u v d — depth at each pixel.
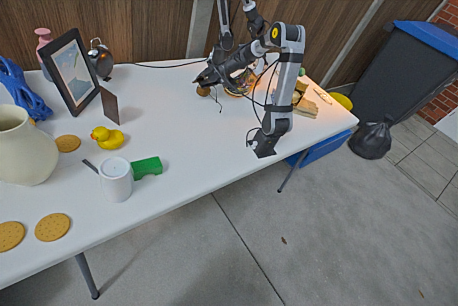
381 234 1.737
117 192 0.564
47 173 0.549
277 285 1.293
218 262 1.285
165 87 0.970
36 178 0.531
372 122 2.165
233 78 1.065
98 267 1.118
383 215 1.870
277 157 0.889
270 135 0.811
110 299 1.052
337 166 2.110
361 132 2.215
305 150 1.392
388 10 2.193
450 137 3.163
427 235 1.862
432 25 2.282
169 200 0.647
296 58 0.688
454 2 2.784
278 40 0.688
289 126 0.798
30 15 0.785
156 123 0.823
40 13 0.796
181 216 1.398
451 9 2.819
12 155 0.476
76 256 0.709
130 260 1.174
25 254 0.481
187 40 1.198
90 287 0.920
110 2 0.889
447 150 2.912
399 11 2.340
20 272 0.464
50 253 0.494
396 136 2.782
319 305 1.286
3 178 0.495
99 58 0.810
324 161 2.105
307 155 1.778
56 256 0.497
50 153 0.538
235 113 0.987
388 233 1.762
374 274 1.504
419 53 2.028
